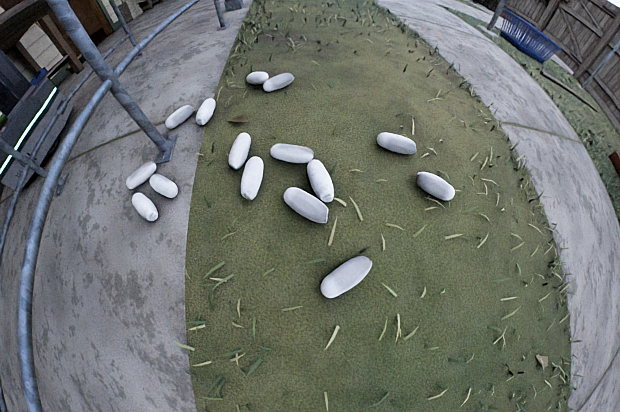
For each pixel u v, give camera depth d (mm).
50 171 117
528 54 863
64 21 73
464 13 1102
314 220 293
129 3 1280
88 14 1084
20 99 222
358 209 303
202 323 249
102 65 163
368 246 283
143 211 288
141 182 332
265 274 265
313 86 430
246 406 205
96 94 169
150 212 293
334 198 312
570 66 1216
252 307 248
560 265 245
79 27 97
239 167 334
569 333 182
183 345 226
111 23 1275
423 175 308
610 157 439
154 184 307
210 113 390
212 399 197
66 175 371
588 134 471
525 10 1483
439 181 299
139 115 271
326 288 247
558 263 242
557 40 1201
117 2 1201
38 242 98
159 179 308
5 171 240
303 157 322
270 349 240
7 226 167
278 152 331
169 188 306
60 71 854
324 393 214
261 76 404
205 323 253
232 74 470
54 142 428
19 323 55
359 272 251
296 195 294
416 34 633
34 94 263
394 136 334
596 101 985
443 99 405
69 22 80
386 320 236
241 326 242
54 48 667
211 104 391
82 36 109
